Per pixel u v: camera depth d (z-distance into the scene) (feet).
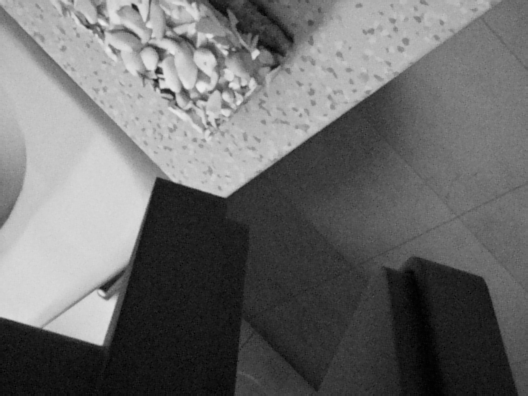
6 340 0.201
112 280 2.507
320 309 6.573
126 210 1.501
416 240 5.607
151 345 0.173
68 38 1.303
